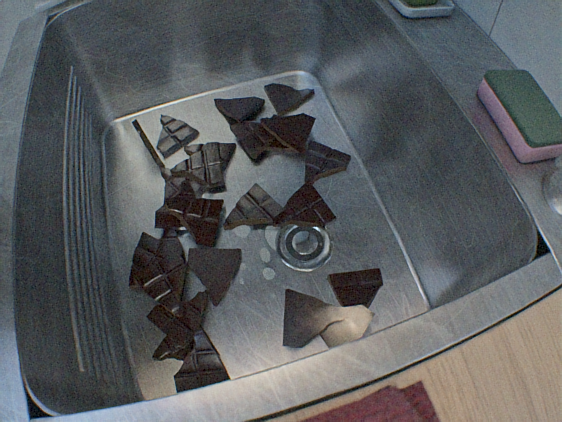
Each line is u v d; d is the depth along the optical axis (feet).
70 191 1.424
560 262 0.943
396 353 0.843
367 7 1.574
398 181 1.795
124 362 1.551
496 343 0.846
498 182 1.136
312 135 2.210
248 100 2.278
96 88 2.016
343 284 1.775
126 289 1.775
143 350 1.643
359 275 1.801
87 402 1.042
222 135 2.206
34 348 0.898
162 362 1.622
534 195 1.046
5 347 0.806
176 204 1.872
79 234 1.416
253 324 1.718
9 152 1.107
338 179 2.075
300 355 1.656
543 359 0.818
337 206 2.000
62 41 1.647
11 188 1.038
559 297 0.895
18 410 0.731
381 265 1.854
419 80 1.400
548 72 1.163
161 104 2.310
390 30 1.471
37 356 0.897
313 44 2.248
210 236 1.856
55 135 1.483
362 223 1.957
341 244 1.903
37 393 0.796
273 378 0.817
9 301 0.868
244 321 1.723
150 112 2.297
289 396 0.798
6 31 3.163
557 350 0.826
